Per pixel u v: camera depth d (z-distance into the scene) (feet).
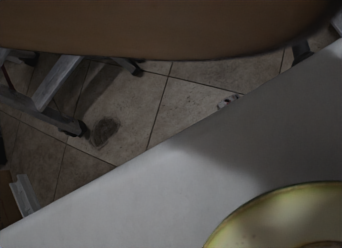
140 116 3.663
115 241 0.522
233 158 0.457
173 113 3.491
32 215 0.641
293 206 0.266
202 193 0.469
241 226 0.284
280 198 0.273
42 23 0.171
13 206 4.247
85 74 4.125
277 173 0.426
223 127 0.471
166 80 3.587
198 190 0.473
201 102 3.370
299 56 0.482
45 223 0.601
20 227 0.645
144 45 0.229
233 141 0.461
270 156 0.434
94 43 0.243
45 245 0.596
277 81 0.453
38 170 4.301
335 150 0.392
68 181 4.012
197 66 3.446
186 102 3.444
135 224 0.510
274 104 0.441
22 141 4.550
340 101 0.397
